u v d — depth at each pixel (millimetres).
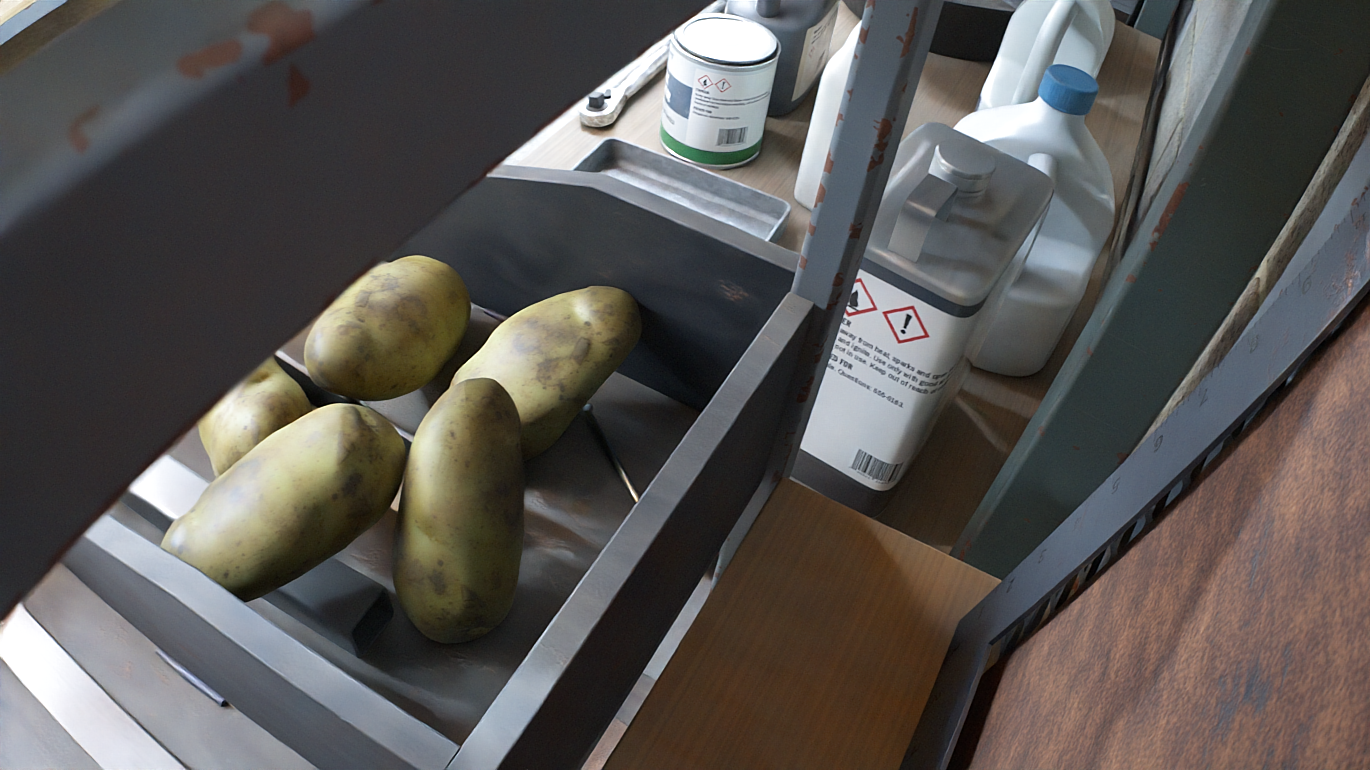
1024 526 549
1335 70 304
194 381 68
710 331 431
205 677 330
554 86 99
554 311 421
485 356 417
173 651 333
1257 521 206
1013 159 612
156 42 56
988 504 569
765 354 352
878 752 367
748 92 889
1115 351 441
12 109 50
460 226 466
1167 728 195
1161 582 246
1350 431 179
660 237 408
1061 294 739
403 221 85
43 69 53
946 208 537
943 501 708
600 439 449
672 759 356
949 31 1153
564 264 448
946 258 527
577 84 103
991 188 572
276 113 63
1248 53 321
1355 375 188
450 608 345
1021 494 533
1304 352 211
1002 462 741
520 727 248
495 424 358
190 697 341
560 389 407
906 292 530
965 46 1171
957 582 425
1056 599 356
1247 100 332
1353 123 368
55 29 1597
